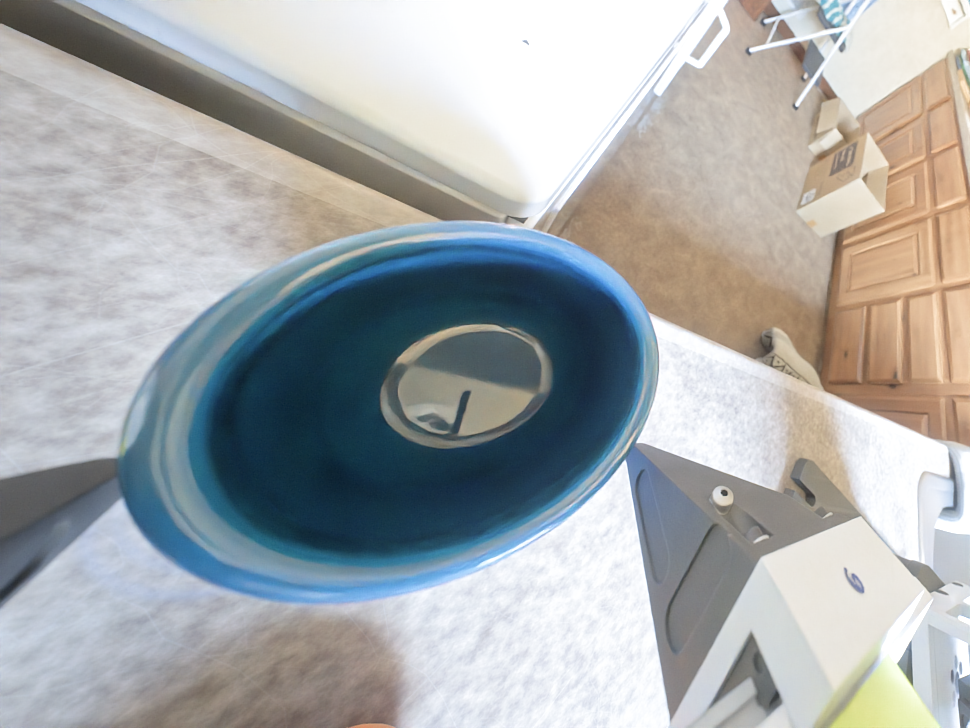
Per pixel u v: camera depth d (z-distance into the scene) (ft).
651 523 0.279
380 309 0.311
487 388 0.402
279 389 0.239
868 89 8.203
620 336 0.356
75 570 0.238
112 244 0.273
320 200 0.358
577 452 0.325
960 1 6.334
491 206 0.511
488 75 0.490
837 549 0.235
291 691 0.284
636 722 0.453
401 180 0.494
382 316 0.323
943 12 6.602
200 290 0.296
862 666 0.177
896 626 0.211
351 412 0.317
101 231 0.271
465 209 0.536
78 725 0.228
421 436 0.354
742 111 5.725
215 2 0.328
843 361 5.029
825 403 0.930
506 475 0.348
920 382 4.047
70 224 0.263
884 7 6.710
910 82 7.691
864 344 4.985
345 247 0.179
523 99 0.518
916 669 0.548
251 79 0.364
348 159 0.470
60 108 0.271
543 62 0.554
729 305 4.473
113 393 0.260
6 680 0.217
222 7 0.331
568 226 3.196
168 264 0.288
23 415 0.237
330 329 0.268
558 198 0.688
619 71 0.662
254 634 0.279
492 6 0.516
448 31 0.466
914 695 0.192
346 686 0.303
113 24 0.337
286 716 0.280
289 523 0.186
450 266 0.299
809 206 6.014
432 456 0.352
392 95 0.408
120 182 0.281
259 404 0.218
